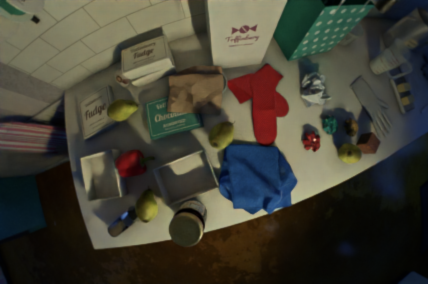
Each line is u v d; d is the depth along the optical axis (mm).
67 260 1240
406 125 425
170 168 422
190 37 455
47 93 416
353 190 1280
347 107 432
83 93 446
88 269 1235
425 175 1266
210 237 1268
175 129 409
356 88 431
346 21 287
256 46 357
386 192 1268
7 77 256
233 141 427
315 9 253
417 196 1248
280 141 426
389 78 441
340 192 1282
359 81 434
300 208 1278
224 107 435
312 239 1251
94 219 412
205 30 452
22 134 453
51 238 1261
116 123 422
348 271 1205
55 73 354
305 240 1252
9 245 1238
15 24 115
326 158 421
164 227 411
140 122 435
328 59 446
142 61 357
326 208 1272
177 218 292
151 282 1230
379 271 1185
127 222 366
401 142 420
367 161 418
